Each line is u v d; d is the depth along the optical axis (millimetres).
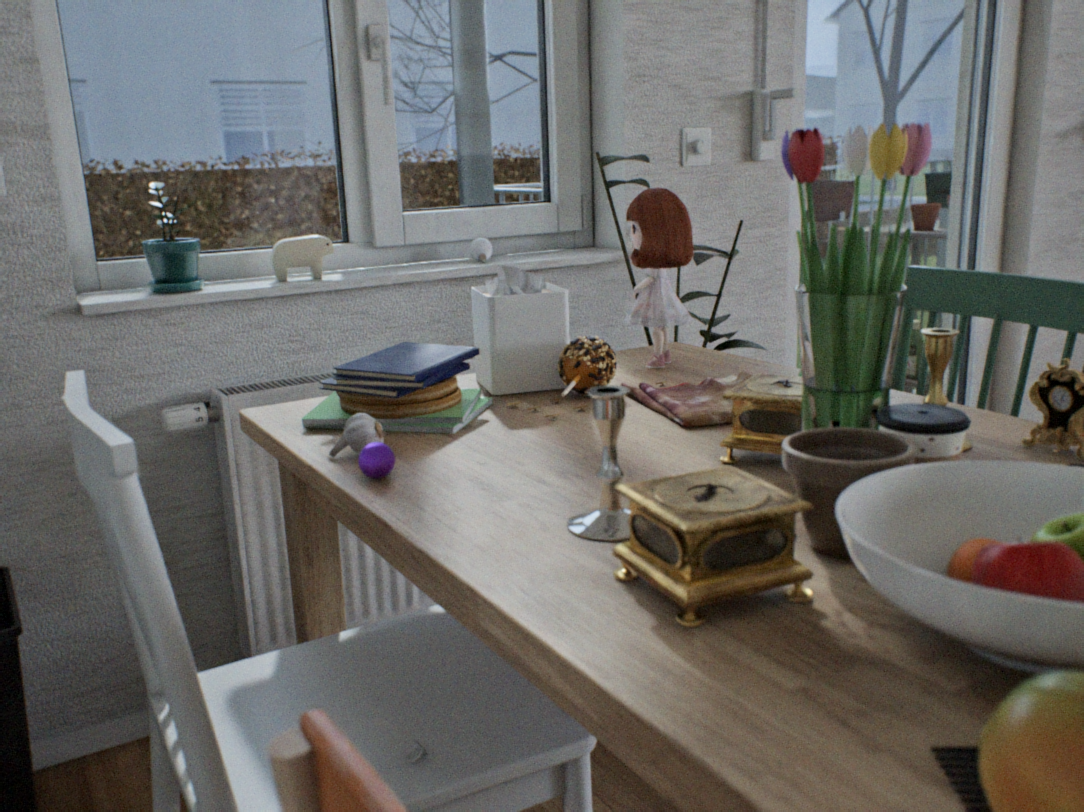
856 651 754
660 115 2380
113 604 1962
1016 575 689
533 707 1229
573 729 1180
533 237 2426
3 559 1848
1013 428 1304
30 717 1927
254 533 1950
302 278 2074
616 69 2326
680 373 1686
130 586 1015
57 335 1819
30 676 1912
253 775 1117
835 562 913
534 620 821
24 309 1784
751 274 2620
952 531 855
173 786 1330
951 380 1785
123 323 1870
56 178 1769
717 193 2511
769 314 2680
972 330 3263
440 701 1250
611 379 1560
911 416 958
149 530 888
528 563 935
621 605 842
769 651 758
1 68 1698
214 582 2055
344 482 1187
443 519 1055
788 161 1041
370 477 1191
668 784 779
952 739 642
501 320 1550
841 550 917
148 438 1933
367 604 2103
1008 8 3010
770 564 824
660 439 1312
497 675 1307
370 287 2099
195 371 1952
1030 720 504
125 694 2009
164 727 1220
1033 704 510
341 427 1421
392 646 1394
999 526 857
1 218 1740
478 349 1514
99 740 1988
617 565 923
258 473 1928
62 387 1840
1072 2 3041
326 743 556
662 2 2321
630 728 692
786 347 2832
